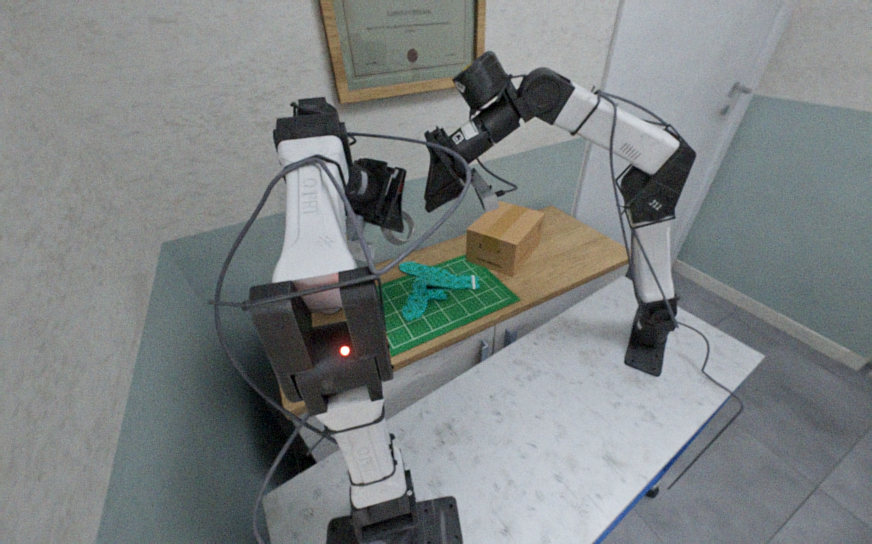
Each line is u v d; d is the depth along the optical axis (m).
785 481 1.200
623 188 0.609
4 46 0.443
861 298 1.443
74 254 0.434
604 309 0.865
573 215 1.371
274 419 1.156
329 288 0.250
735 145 1.659
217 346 0.847
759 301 1.779
